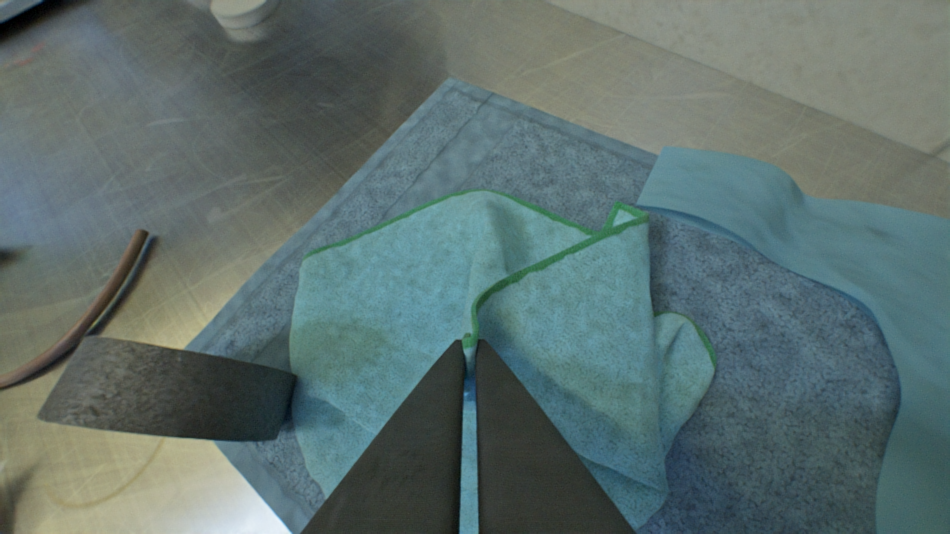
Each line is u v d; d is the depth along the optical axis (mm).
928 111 190
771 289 173
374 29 317
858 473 138
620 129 233
